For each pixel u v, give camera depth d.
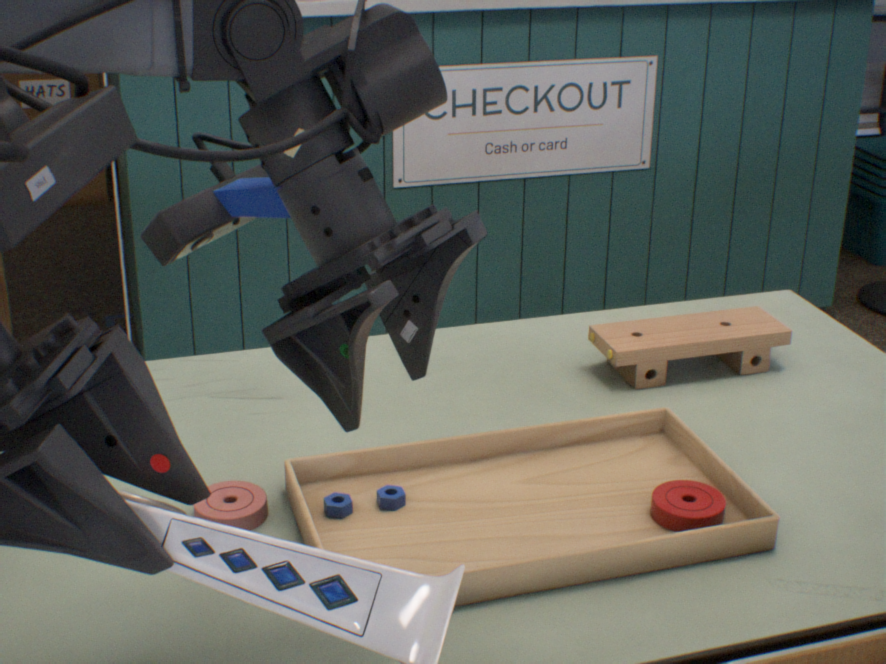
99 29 0.667
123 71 0.682
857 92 2.933
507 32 2.621
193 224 0.774
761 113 2.879
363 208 0.736
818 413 1.178
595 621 0.876
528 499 1.020
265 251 2.659
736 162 2.912
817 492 1.042
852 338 1.345
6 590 0.903
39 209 0.432
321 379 0.768
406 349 0.829
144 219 2.553
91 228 3.974
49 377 0.486
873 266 3.704
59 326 0.529
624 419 1.110
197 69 0.685
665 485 1.011
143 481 0.554
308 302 0.765
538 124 2.722
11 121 0.534
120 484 1.047
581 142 2.770
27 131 0.465
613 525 0.984
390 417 1.165
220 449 1.105
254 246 2.647
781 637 0.863
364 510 1.003
